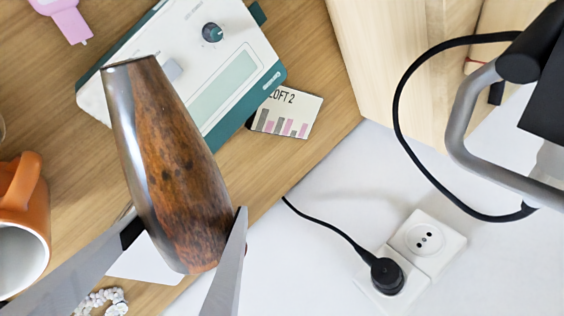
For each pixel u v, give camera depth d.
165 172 0.130
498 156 0.418
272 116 0.399
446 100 0.336
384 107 0.451
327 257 0.436
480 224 0.376
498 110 0.462
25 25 0.239
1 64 0.242
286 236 0.488
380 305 0.339
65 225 0.327
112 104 0.124
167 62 0.261
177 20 0.255
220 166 0.409
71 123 0.287
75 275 0.115
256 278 0.464
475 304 0.329
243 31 0.292
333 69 0.445
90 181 0.321
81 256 0.124
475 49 0.302
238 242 0.133
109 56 0.258
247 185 0.453
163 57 0.262
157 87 0.126
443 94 0.332
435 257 0.345
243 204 0.466
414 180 0.451
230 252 0.126
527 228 0.352
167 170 0.130
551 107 0.108
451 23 0.274
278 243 0.486
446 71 0.307
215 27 0.261
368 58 0.397
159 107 0.126
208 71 0.290
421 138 0.434
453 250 0.342
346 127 0.522
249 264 0.485
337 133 0.516
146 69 0.123
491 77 0.126
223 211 0.153
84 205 0.329
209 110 0.311
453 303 0.338
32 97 0.262
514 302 0.317
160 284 0.444
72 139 0.294
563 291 0.307
